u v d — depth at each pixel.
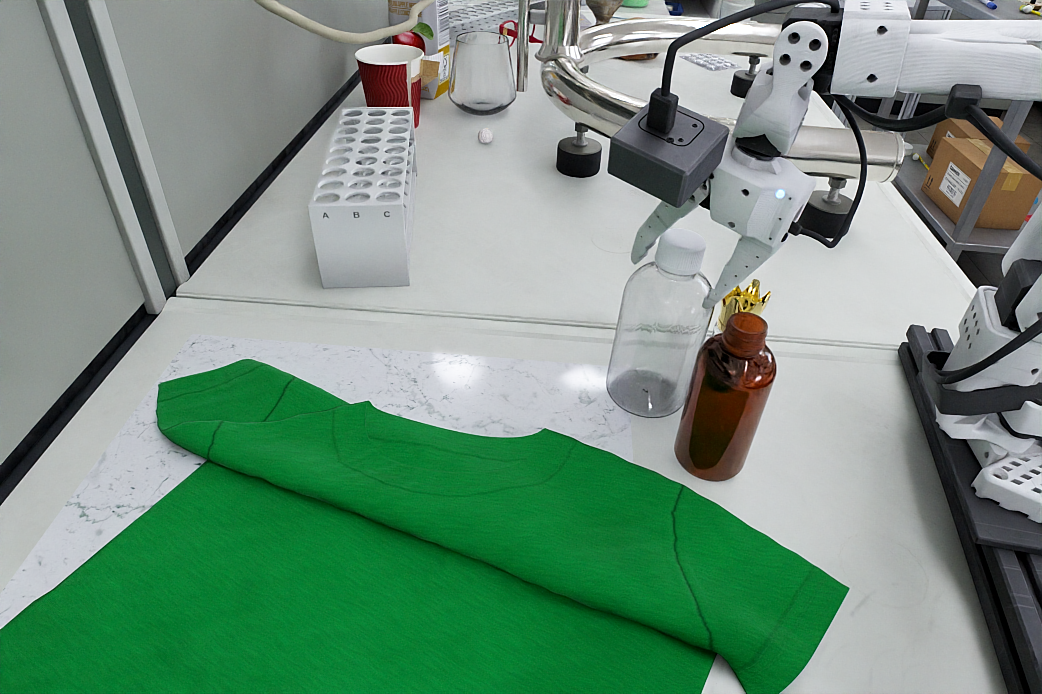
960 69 0.283
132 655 0.332
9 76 0.393
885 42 0.288
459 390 0.500
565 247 0.673
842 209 0.694
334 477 0.411
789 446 0.468
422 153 0.844
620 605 0.352
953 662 0.347
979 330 0.356
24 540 0.386
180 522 0.397
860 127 3.552
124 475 0.426
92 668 0.326
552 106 0.996
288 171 0.791
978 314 0.364
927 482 0.446
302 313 0.566
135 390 0.490
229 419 0.465
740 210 0.359
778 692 0.330
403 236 0.576
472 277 0.624
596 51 0.936
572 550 0.374
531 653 0.343
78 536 0.388
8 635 0.337
